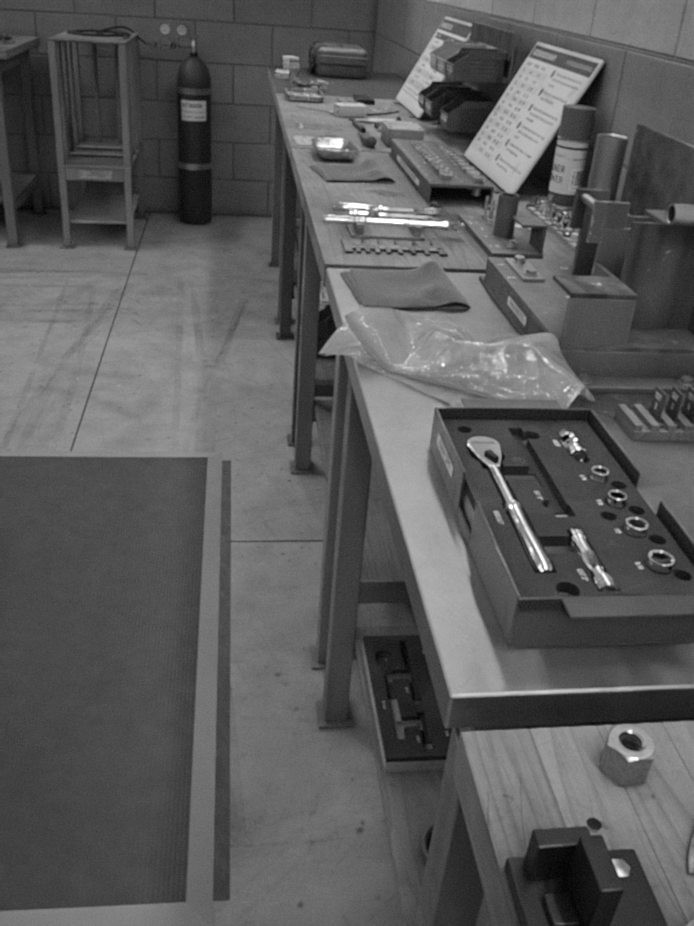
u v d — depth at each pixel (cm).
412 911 114.7
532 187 196.7
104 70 451.0
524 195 188.8
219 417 280.4
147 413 279.3
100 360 312.9
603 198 112.2
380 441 86.4
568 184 176.4
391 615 201.2
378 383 98.3
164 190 485.7
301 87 312.4
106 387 293.6
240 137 476.1
